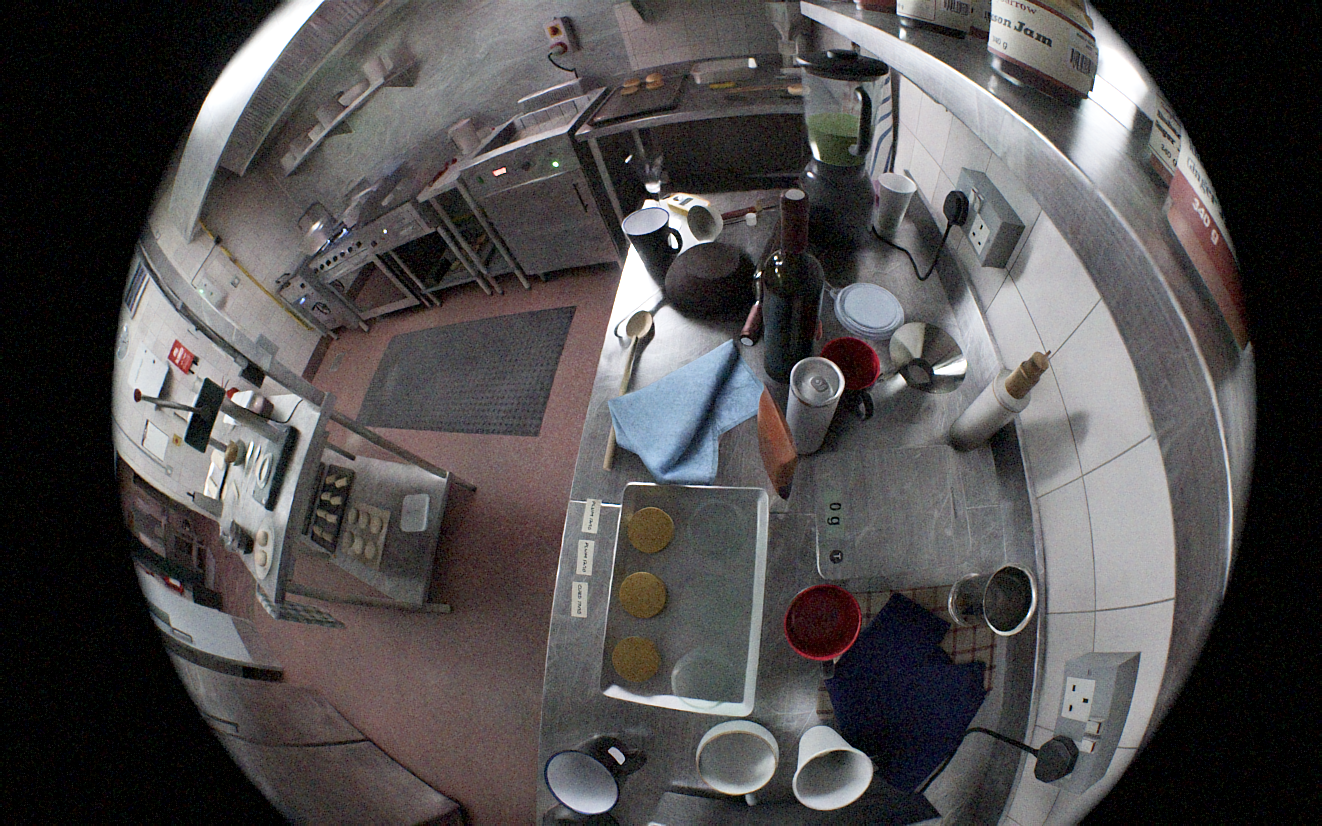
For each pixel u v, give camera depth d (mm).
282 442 755
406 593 1193
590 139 1306
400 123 1599
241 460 849
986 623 282
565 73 1495
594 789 297
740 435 534
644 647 407
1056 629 238
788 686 368
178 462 971
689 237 757
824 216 601
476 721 1089
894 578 402
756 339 544
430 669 1219
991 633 327
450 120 1673
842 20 234
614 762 299
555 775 286
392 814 539
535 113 1585
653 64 1464
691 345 622
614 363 636
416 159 1814
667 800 287
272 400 975
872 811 225
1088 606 198
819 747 262
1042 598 275
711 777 301
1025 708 223
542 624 1276
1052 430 313
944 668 319
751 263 648
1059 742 122
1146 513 147
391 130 1629
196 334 1139
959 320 533
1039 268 313
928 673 322
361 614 1387
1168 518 116
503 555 1438
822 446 503
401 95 1408
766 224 737
